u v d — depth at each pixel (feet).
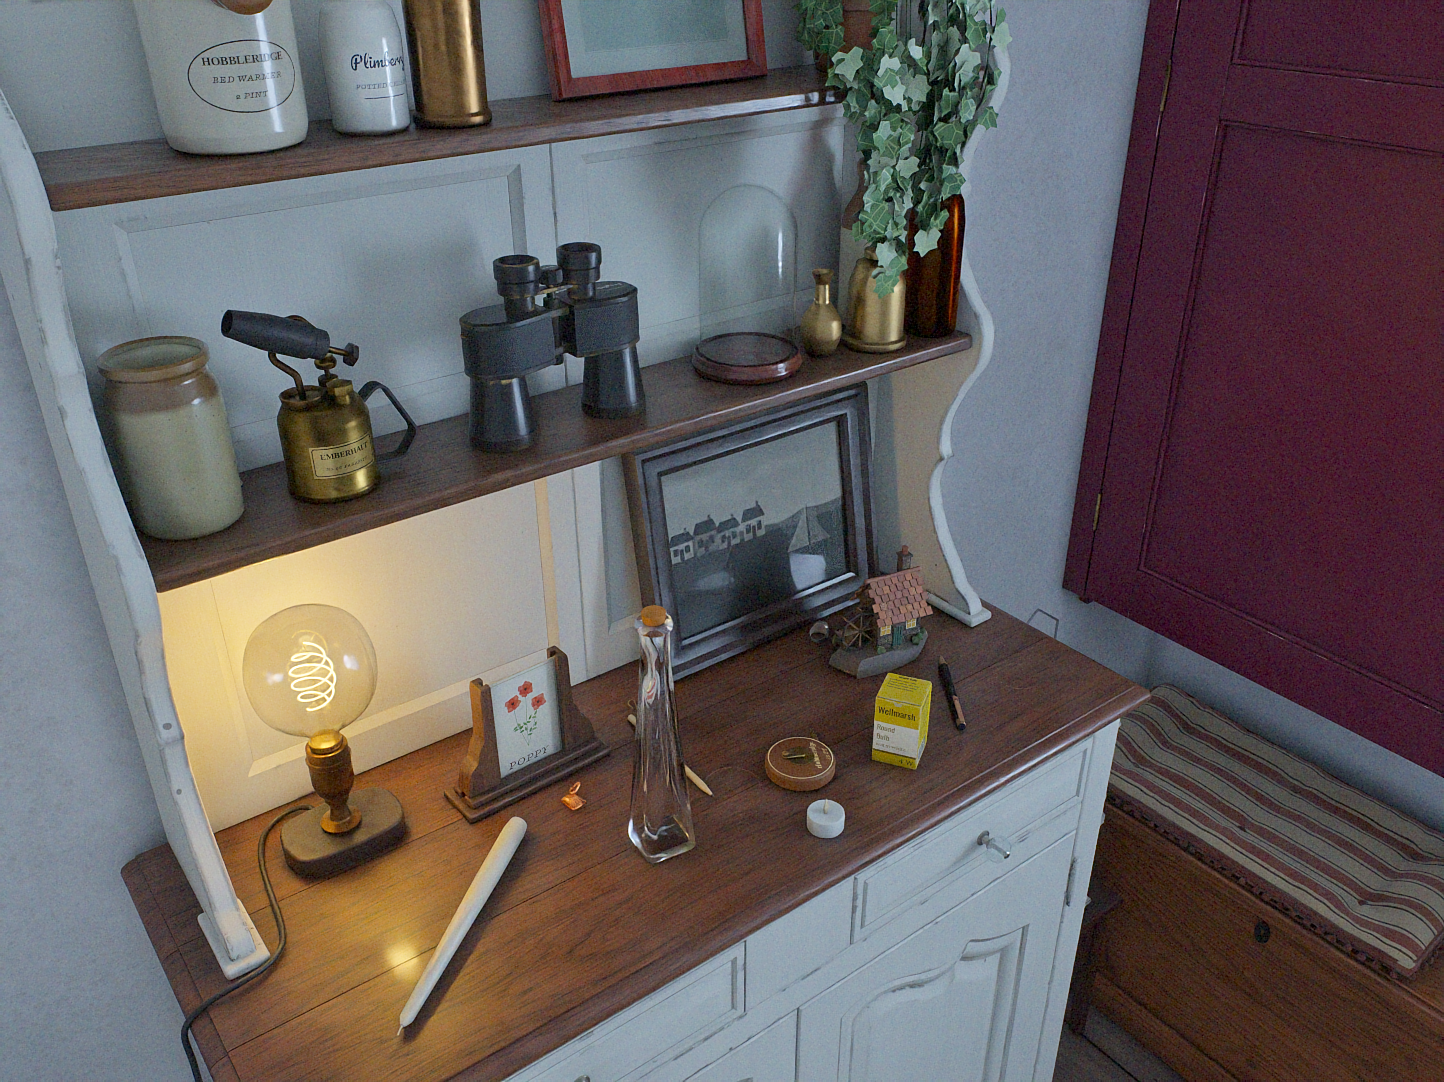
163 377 2.930
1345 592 5.431
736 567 4.751
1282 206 5.145
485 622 4.289
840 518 5.024
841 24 3.848
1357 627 5.434
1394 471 5.093
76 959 3.946
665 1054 3.693
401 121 3.064
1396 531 5.162
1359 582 5.364
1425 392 4.898
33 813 3.670
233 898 3.460
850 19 3.833
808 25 3.690
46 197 2.546
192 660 3.646
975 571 6.187
